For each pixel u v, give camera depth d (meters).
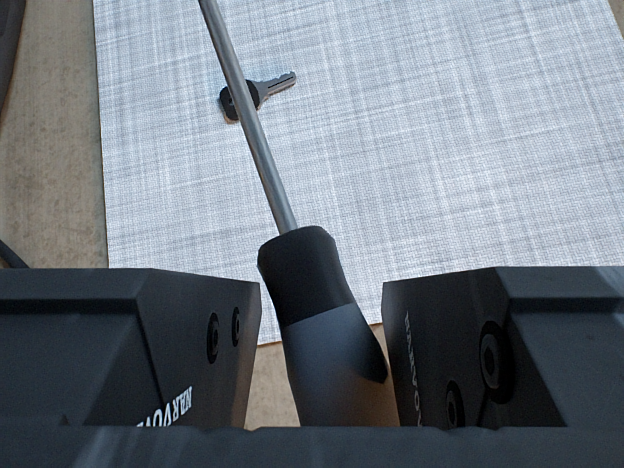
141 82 0.296
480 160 0.252
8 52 0.303
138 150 0.284
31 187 0.293
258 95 0.277
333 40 0.283
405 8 0.281
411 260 0.245
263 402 0.242
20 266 0.272
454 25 0.273
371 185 0.258
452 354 0.065
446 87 0.265
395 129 0.264
